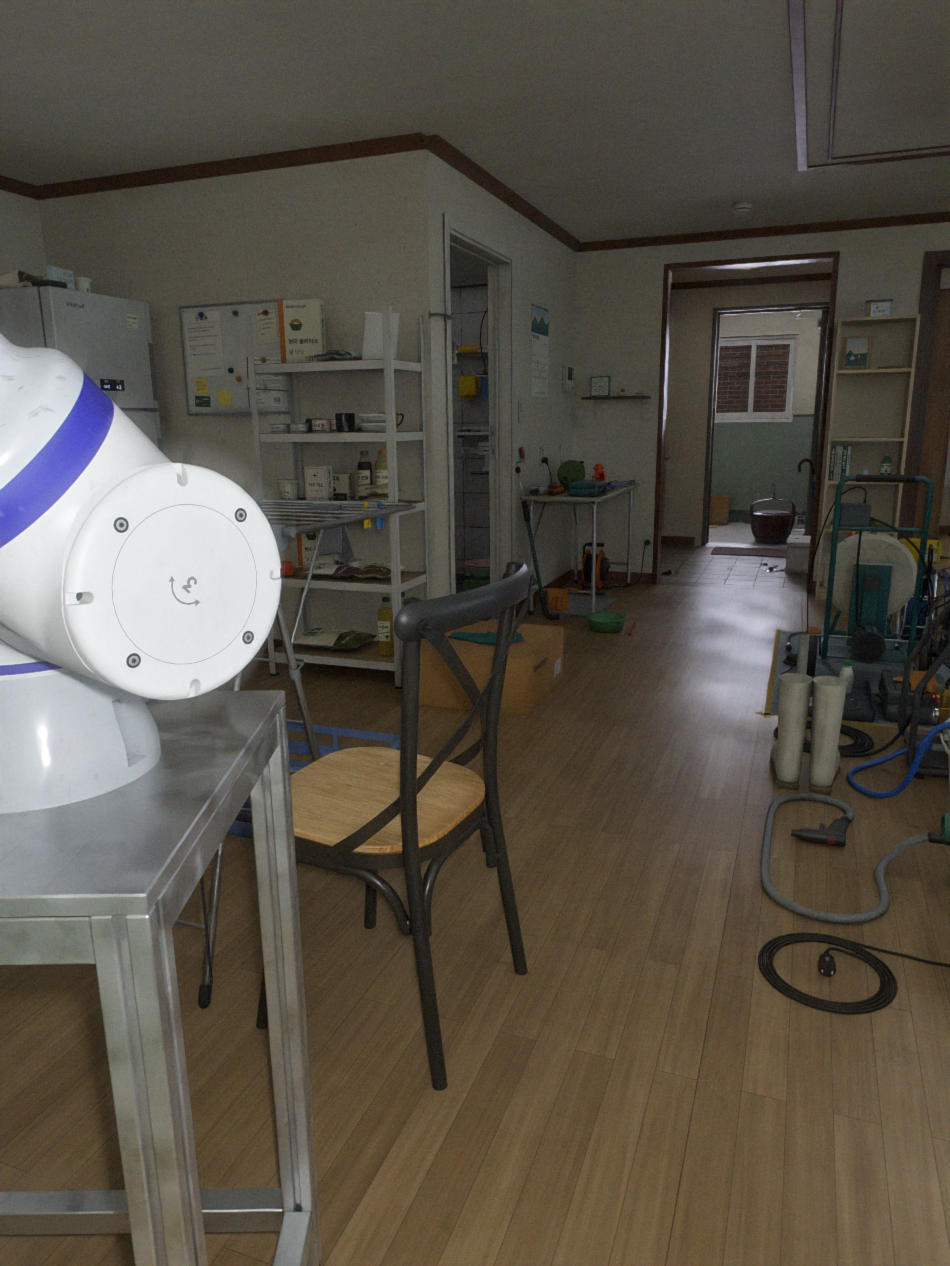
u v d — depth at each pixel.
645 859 2.347
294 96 3.164
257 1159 1.406
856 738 3.176
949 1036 1.664
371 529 4.128
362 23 2.592
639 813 2.621
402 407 3.931
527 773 2.929
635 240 5.725
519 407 5.005
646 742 3.195
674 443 7.991
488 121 3.455
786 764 2.764
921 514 6.650
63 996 1.814
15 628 0.570
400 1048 1.651
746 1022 1.709
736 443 9.679
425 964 1.515
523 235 4.870
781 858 2.343
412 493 4.011
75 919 0.587
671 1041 1.660
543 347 5.368
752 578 6.422
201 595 0.585
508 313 4.749
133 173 4.086
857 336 5.289
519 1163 1.392
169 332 4.273
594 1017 1.729
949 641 2.810
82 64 2.860
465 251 4.288
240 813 2.488
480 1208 1.313
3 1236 1.278
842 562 3.965
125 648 0.550
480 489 6.545
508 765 2.999
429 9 2.509
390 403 3.573
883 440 5.287
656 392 5.937
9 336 3.750
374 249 3.809
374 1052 1.641
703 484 7.983
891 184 4.475
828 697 2.662
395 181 3.708
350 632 4.114
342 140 3.664
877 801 2.681
